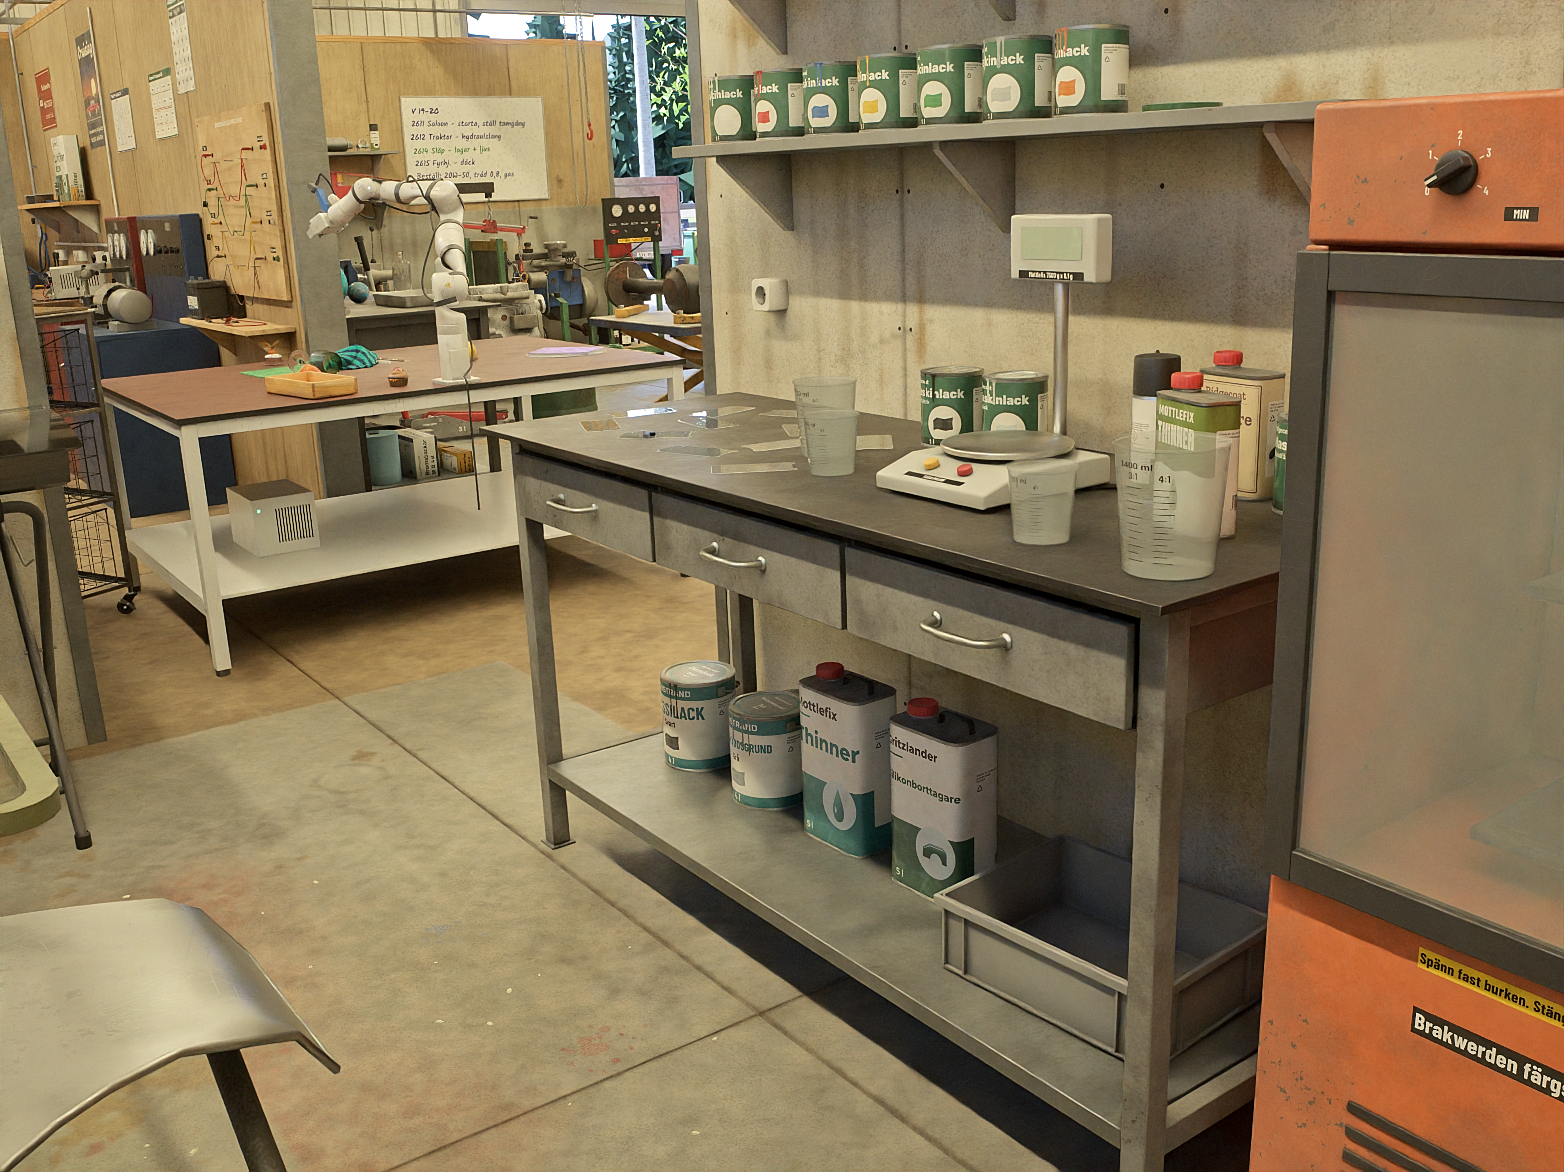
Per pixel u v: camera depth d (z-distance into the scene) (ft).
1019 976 6.763
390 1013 8.067
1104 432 7.711
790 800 9.042
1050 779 8.569
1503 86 5.643
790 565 6.958
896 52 8.444
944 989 6.967
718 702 9.585
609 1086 7.341
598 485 8.397
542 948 8.717
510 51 37.393
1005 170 7.820
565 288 37.773
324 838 10.323
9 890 9.664
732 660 10.803
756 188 9.334
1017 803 8.850
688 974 8.372
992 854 7.771
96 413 21.311
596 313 40.426
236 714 12.899
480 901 9.325
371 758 11.775
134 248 23.540
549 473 8.888
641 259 39.015
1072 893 7.668
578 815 10.565
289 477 19.832
